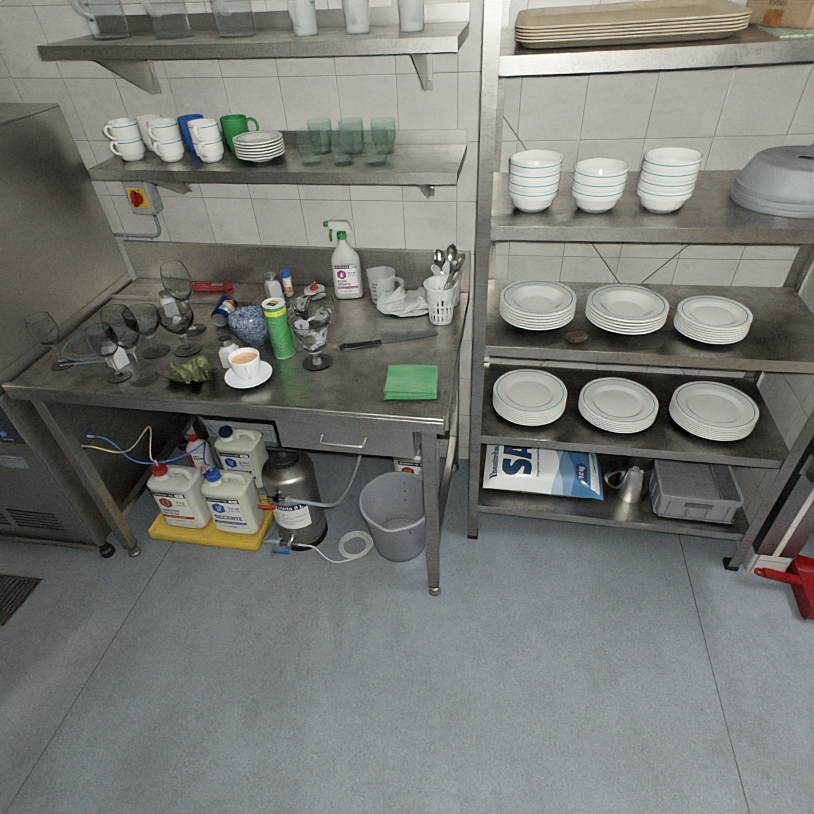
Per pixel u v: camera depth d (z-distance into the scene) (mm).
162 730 1739
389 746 1667
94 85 1802
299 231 1989
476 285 1512
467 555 2163
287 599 2058
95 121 1874
